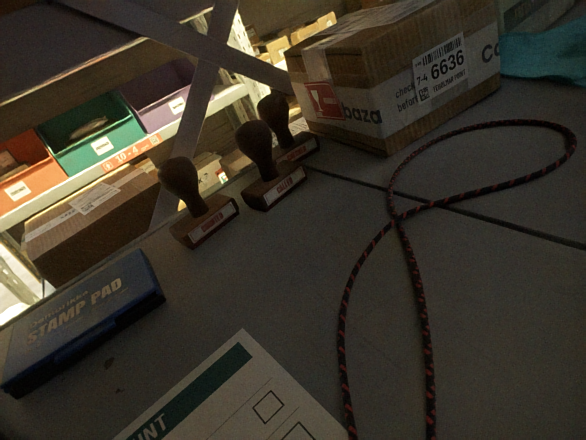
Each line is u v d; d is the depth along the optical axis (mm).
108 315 268
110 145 1884
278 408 179
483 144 301
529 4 419
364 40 302
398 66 310
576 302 169
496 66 357
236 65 422
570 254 190
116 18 350
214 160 2341
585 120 277
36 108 2076
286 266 267
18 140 2018
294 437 165
